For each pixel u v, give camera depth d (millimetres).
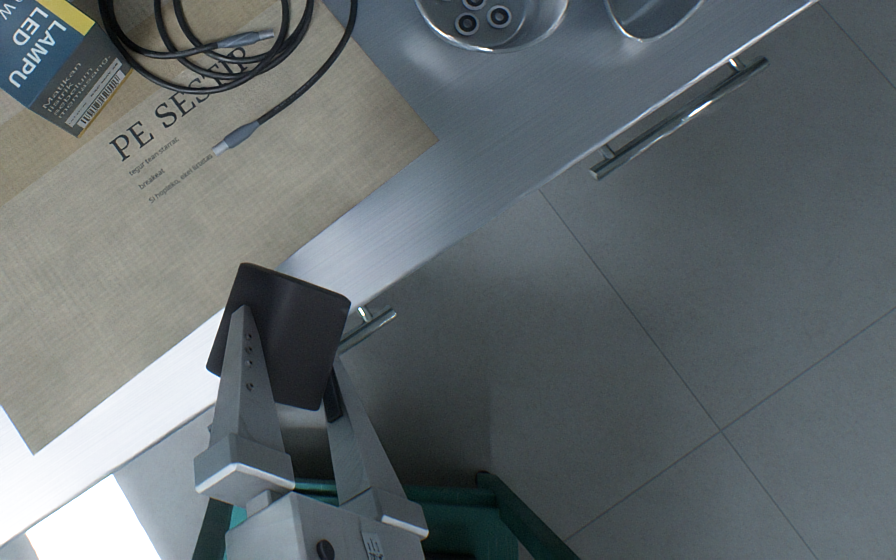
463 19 547
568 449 1262
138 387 516
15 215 541
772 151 1339
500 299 1317
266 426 264
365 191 529
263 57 548
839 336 1271
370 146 535
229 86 543
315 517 237
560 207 1343
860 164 1325
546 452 1263
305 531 230
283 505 238
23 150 550
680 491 1239
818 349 1269
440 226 524
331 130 539
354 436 295
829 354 1266
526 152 531
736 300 1292
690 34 540
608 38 544
